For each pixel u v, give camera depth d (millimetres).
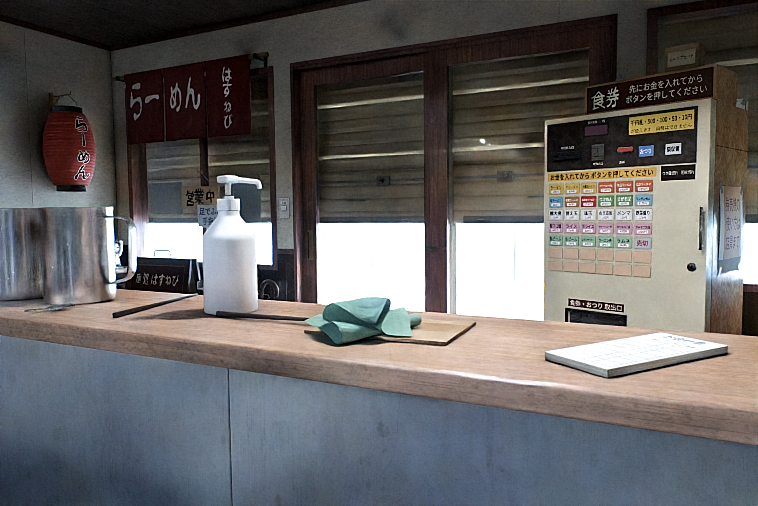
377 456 610
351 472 626
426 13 2973
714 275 1975
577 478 518
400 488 600
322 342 659
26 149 3531
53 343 844
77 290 950
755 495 457
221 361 660
